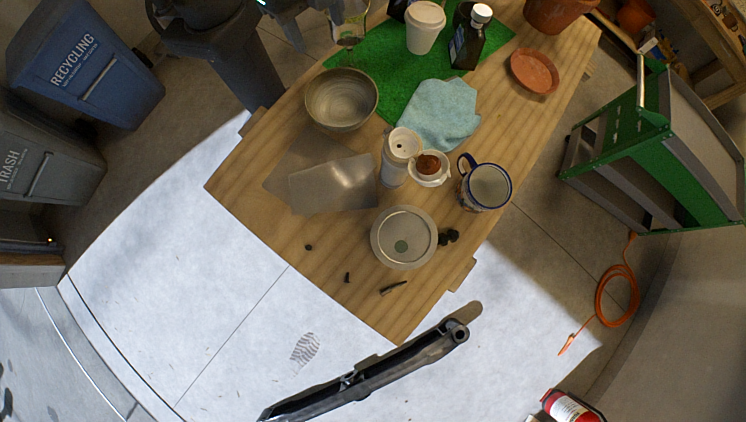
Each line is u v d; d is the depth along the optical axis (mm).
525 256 1311
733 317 586
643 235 1217
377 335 1262
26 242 1062
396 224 471
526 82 634
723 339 586
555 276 1297
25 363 1145
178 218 1332
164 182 1358
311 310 1277
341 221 591
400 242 466
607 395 1053
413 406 1210
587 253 1312
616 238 1322
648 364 945
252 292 1286
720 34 632
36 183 881
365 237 587
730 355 501
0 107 512
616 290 1281
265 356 1243
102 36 795
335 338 1259
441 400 1214
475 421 1193
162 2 512
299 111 624
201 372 1223
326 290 572
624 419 839
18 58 479
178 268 1297
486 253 1314
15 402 1051
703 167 584
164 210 1337
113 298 1265
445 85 613
